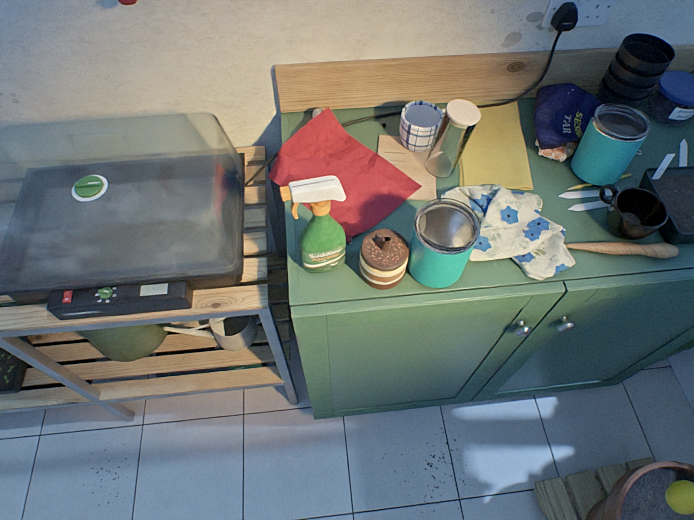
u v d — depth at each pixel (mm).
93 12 870
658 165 1029
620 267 886
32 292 872
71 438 1511
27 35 891
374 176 990
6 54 918
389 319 876
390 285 842
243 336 1354
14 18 861
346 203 955
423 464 1490
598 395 1617
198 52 964
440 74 1053
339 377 1152
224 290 957
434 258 767
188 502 1420
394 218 938
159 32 918
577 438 1540
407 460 1496
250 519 1399
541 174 1008
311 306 833
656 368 1676
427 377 1237
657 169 933
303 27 945
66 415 1549
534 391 1492
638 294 911
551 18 978
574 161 996
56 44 914
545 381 1416
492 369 1229
